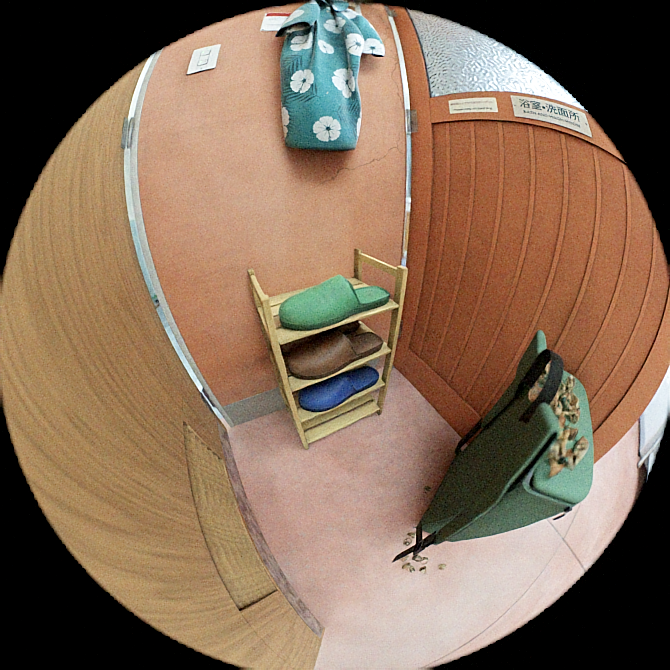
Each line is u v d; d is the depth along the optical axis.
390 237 0.618
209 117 0.212
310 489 0.561
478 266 0.450
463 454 0.491
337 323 0.434
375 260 0.518
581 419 0.159
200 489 0.290
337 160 0.411
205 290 0.450
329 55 0.146
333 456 0.655
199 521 0.216
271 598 0.174
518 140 0.177
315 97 0.225
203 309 0.471
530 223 0.271
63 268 0.075
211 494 0.314
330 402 0.577
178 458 0.266
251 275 0.463
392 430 0.725
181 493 0.213
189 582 0.078
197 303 0.455
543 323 0.321
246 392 0.683
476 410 0.573
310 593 0.277
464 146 0.309
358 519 0.479
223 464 0.487
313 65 0.159
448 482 0.457
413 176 0.501
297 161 0.376
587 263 0.176
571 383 0.195
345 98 0.251
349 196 0.485
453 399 0.659
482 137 0.251
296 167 0.385
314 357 0.486
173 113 0.154
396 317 0.516
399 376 0.935
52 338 0.062
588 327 0.208
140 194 0.239
